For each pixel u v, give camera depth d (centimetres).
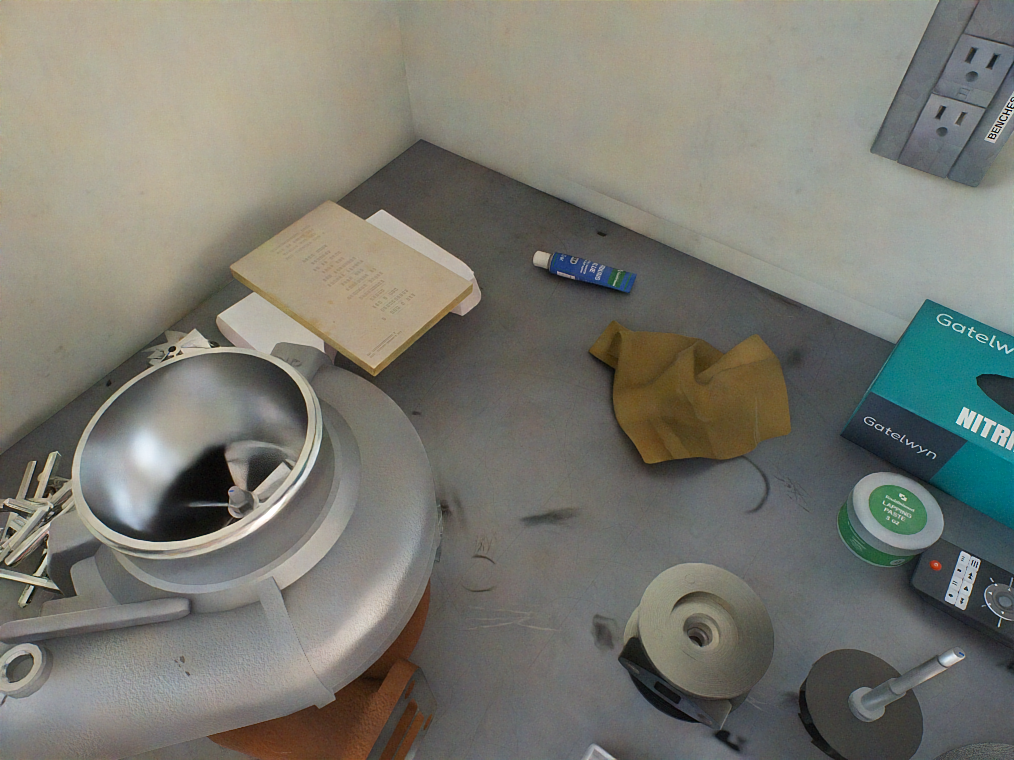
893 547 48.3
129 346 67.5
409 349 65.2
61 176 54.7
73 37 50.8
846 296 65.2
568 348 64.8
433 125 84.5
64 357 62.4
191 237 67.5
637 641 44.4
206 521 36.6
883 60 50.2
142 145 59.0
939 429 51.2
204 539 26.4
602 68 64.8
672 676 41.6
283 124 70.2
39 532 49.7
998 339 55.7
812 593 50.3
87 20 51.0
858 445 57.5
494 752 44.6
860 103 53.1
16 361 58.9
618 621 49.4
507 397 61.6
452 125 82.4
